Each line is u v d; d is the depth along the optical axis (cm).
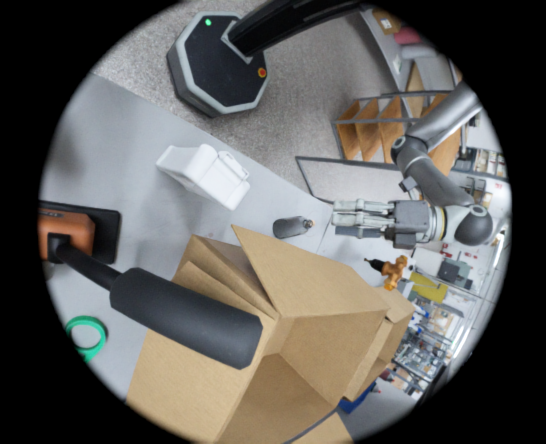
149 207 25.5
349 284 34.9
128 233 24.6
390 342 77.2
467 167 663.3
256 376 41.6
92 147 19.8
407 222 33.1
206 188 17.1
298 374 47.7
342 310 23.7
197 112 114.7
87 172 20.1
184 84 88.2
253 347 11.2
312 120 174.1
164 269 28.9
